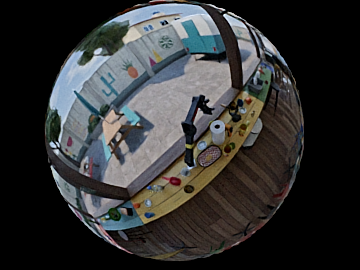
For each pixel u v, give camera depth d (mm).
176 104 2953
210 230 924
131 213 790
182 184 837
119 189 868
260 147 1351
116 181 2382
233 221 851
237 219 837
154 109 3302
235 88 1079
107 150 2581
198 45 3104
